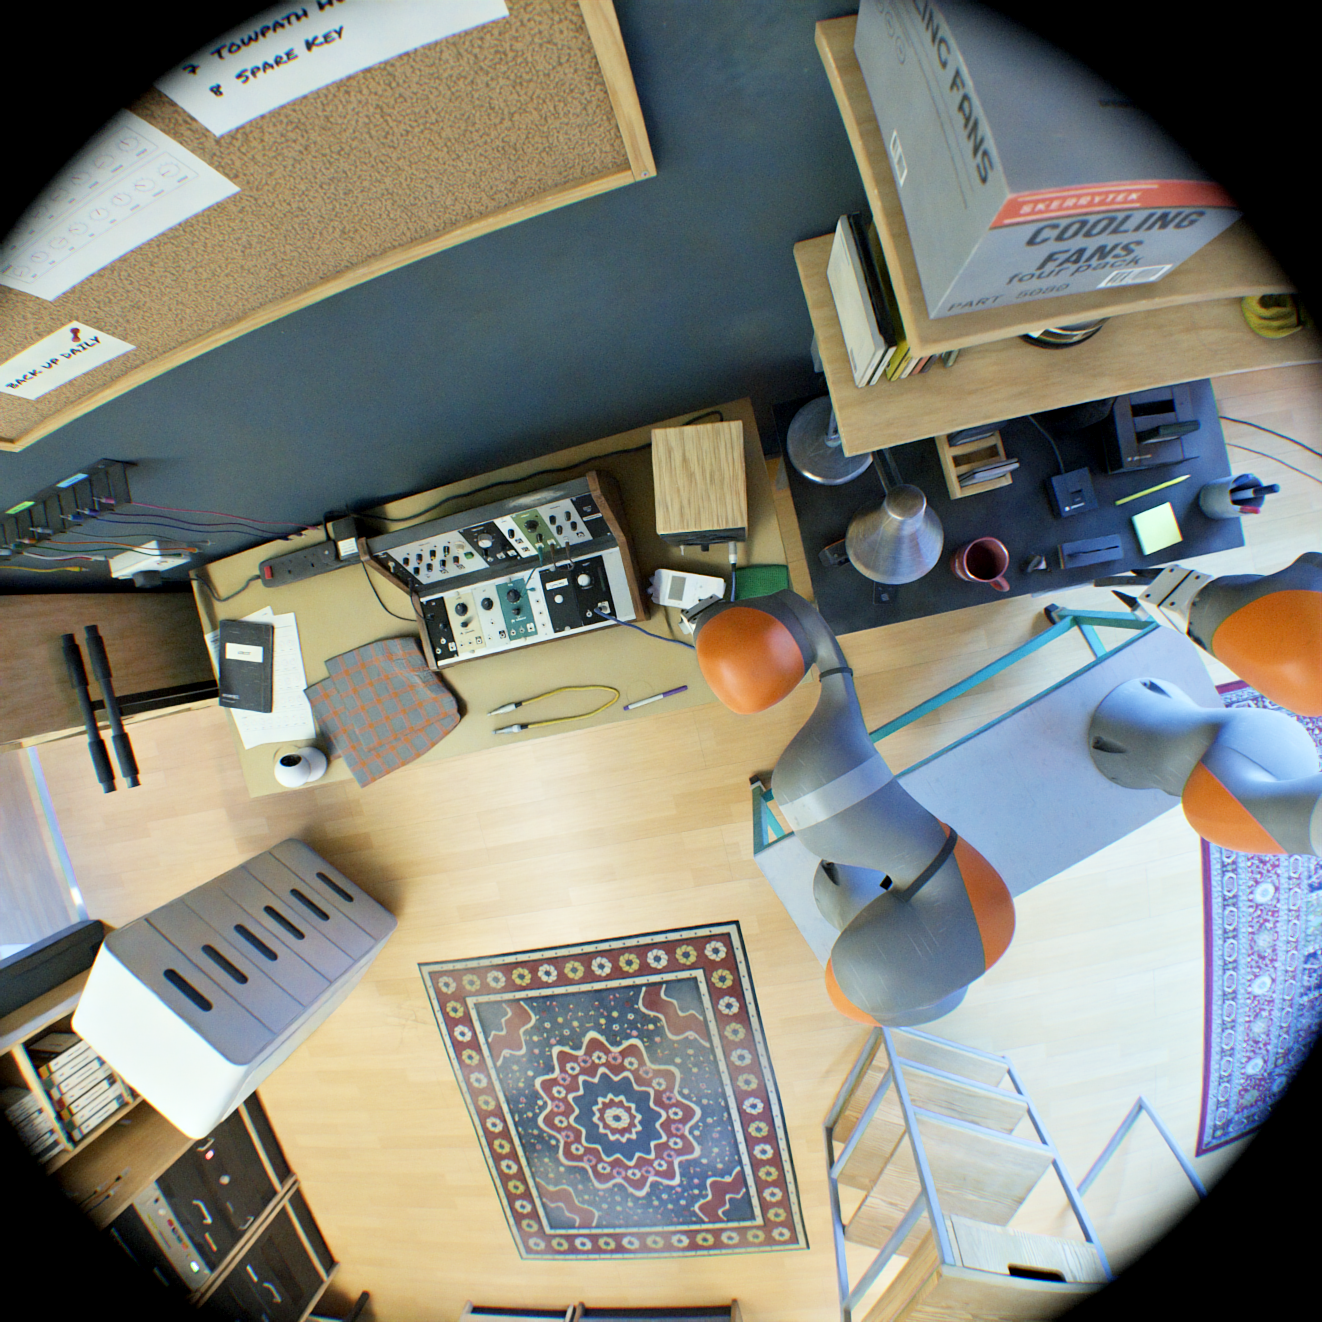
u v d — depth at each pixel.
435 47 0.366
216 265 0.523
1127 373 0.688
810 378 1.315
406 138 0.444
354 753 1.515
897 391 0.734
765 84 0.478
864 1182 1.962
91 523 1.075
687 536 1.124
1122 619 1.467
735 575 1.292
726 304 0.893
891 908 0.738
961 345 0.427
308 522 1.489
